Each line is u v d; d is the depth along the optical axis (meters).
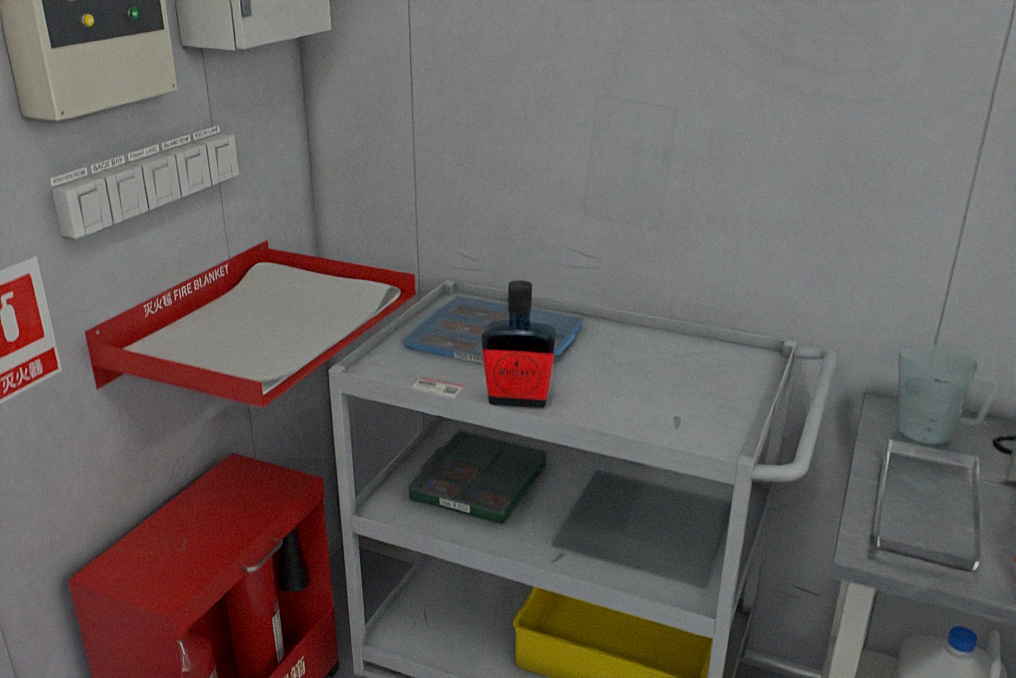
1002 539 1.501
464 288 2.176
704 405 1.720
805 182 1.828
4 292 1.550
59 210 1.611
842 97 1.740
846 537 1.502
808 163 1.812
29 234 1.575
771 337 1.985
